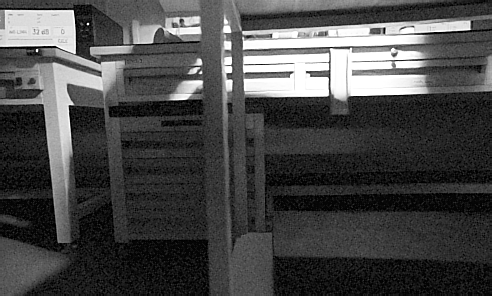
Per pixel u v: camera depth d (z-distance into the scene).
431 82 0.946
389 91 0.954
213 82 0.447
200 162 0.916
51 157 1.032
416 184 1.390
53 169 1.037
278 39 0.943
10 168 1.953
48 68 0.995
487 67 0.934
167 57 0.973
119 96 0.996
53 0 1.754
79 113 1.795
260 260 0.713
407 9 0.761
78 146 1.820
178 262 0.981
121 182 0.935
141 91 0.992
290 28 0.798
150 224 0.953
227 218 0.474
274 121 1.748
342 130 1.736
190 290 0.815
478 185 1.370
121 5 1.798
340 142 1.745
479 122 1.696
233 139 0.852
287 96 0.971
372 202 1.617
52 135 1.022
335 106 0.960
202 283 0.849
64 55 1.011
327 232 0.654
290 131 1.750
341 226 0.688
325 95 0.965
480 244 0.578
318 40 0.930
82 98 1.163
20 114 1.812
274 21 0.800
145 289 0.825
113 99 0.998
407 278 0.525
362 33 1.699
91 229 1.308
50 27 1.563
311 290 0.549
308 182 1.465
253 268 0.675
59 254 1.065
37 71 1.000
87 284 0.860
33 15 1.566
